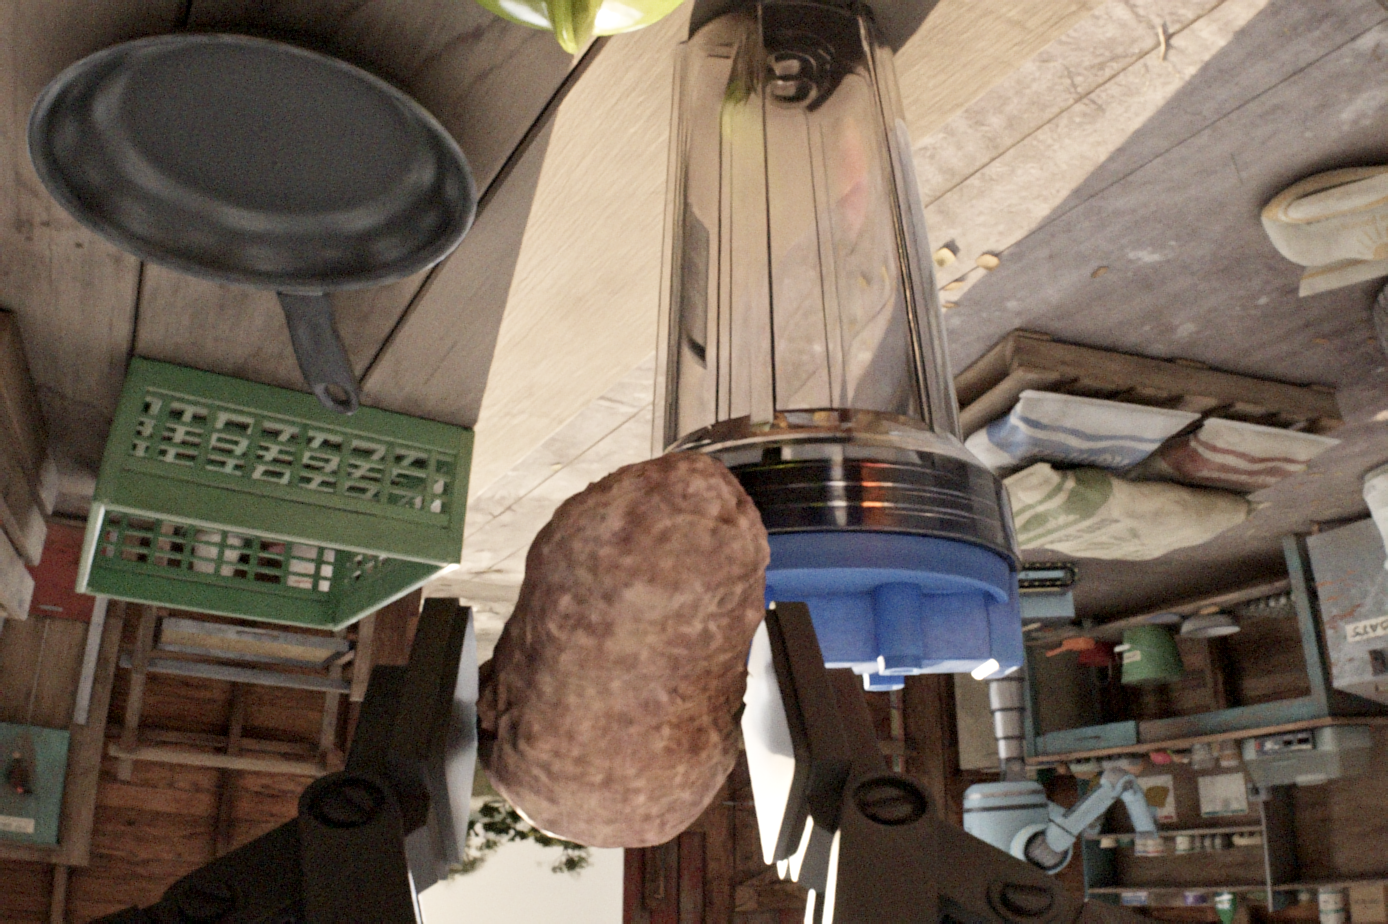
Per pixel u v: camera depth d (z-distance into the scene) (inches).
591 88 16.48
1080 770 164.60
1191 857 160.83
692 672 5.28
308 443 31.66
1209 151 57.82
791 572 9.65
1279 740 133.26
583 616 5.10
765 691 5.93
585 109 17.01
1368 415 96.81
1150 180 61.13
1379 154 56.39
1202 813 161.74
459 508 29.59
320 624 38.51
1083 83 52.72
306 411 28.00
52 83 13.54
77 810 116.50
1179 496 88.46
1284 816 145.41
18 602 30.81
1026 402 80.15
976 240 68.73
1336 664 124.35
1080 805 133.28
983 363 85.92
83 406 29.00
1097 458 85.81
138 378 25.49
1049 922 4.36
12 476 26.88
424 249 19.19
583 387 28.11
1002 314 78.80
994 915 4.40
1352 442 104.18
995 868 4.68
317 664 139.03
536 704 5.43
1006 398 83.76
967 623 10.94
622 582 4.92
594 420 99.70
